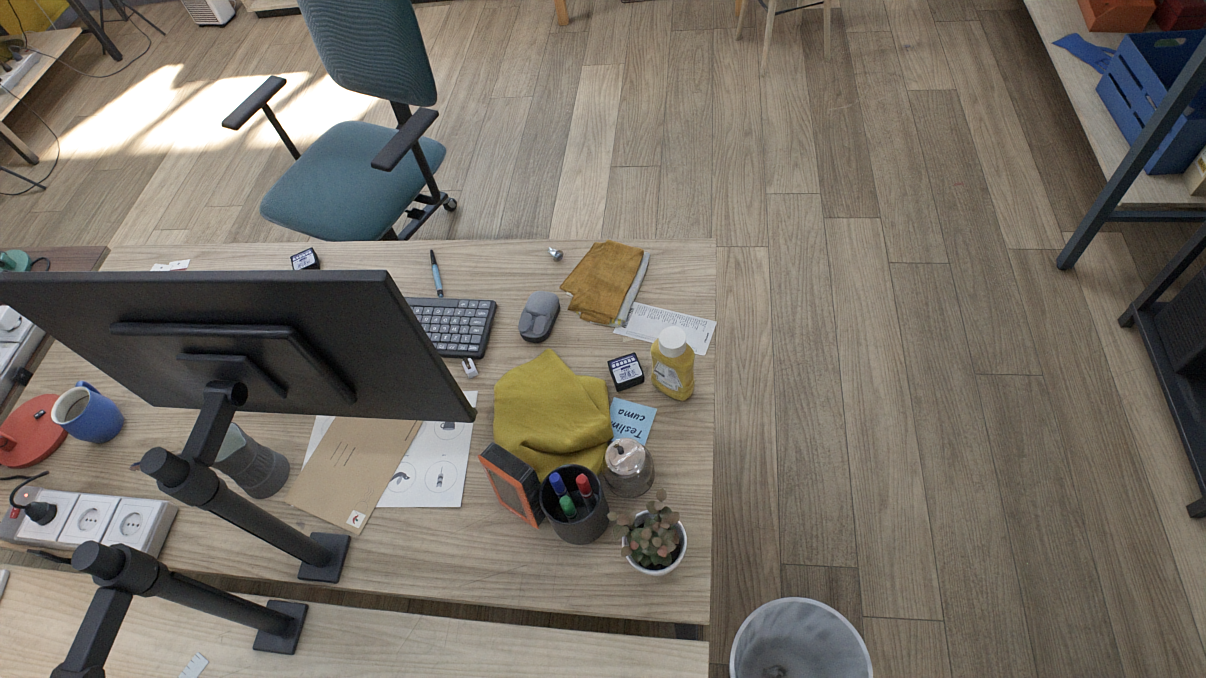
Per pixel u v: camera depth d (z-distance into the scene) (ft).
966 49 8.630
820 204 7.434
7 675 3.265
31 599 3.483
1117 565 5.010
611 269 4.087
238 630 3.262
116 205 9.103
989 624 4.914
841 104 8.312
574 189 8.048
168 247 4.824
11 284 2.397
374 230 5.953
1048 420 5.729
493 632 3.118
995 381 5.999
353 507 3.483
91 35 12.141
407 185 6.203
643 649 2.997
